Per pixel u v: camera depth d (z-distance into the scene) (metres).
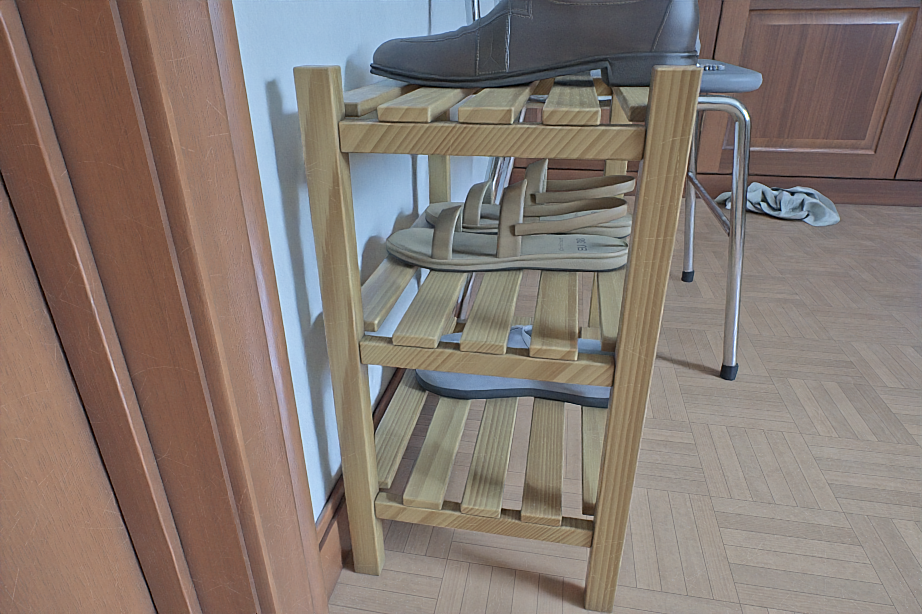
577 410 0.873
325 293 0.471
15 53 0.281
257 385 0.406
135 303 0.347
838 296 1.224
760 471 0.751
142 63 0.287
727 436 0.815
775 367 0.976
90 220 0.327
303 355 0.512
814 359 0.998
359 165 0.615
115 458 0.394
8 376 0.326
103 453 0.394
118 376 0.363
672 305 1.193
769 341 1.055
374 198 0.671
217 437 0.388
